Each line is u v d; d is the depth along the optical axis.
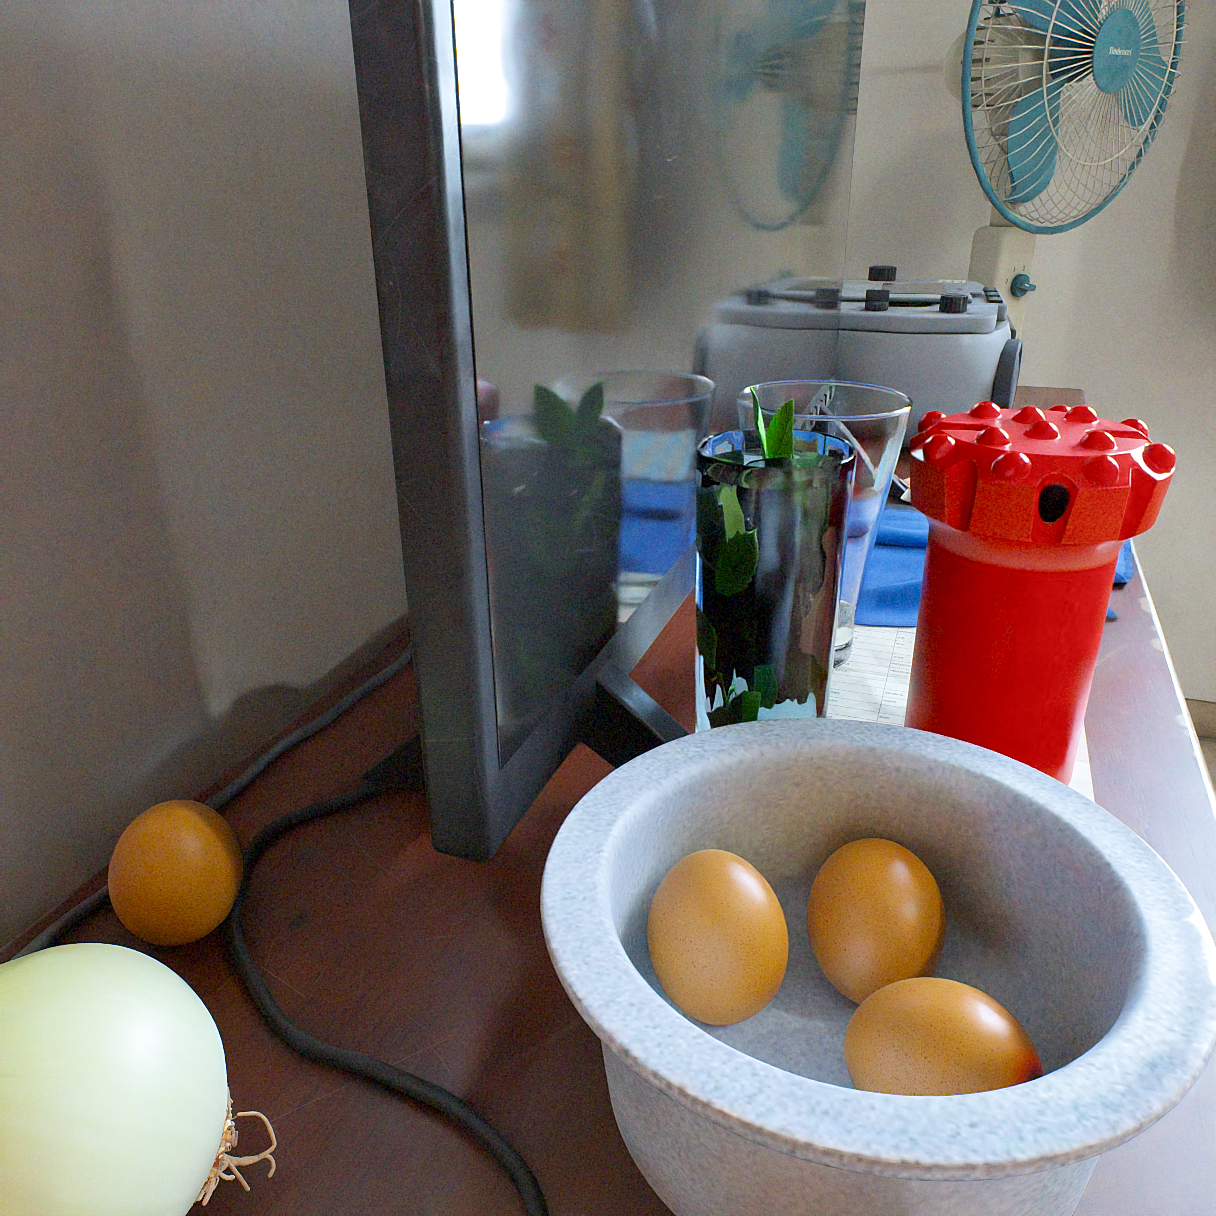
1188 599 1.722
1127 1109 0.210
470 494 0.268
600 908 0.272
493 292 0.264
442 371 0.252
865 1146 0.203
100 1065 0.226
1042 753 0.425
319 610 0.612
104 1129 0.221
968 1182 0.222
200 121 0.471
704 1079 0.219
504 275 0.269
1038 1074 0.262
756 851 0.359
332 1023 0.331
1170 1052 0.224
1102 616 0.411
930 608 0.430
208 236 0.485
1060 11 1.127
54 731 0.438
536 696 0.330
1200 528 1.672
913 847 0.350
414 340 0.251
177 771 0.513
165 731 0.502
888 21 1.545
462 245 0.246
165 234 0.460
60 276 0.411
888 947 0.306
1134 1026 0.231
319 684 0.622
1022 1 1.170
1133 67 1.211
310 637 0.607
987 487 0.375
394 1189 0.277
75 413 0.427
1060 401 1.160
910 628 0.602
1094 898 0.288
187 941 0.353
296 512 0.578
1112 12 1.162
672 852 0.338
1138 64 1.218
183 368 0.481
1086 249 1.572
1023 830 0.316
